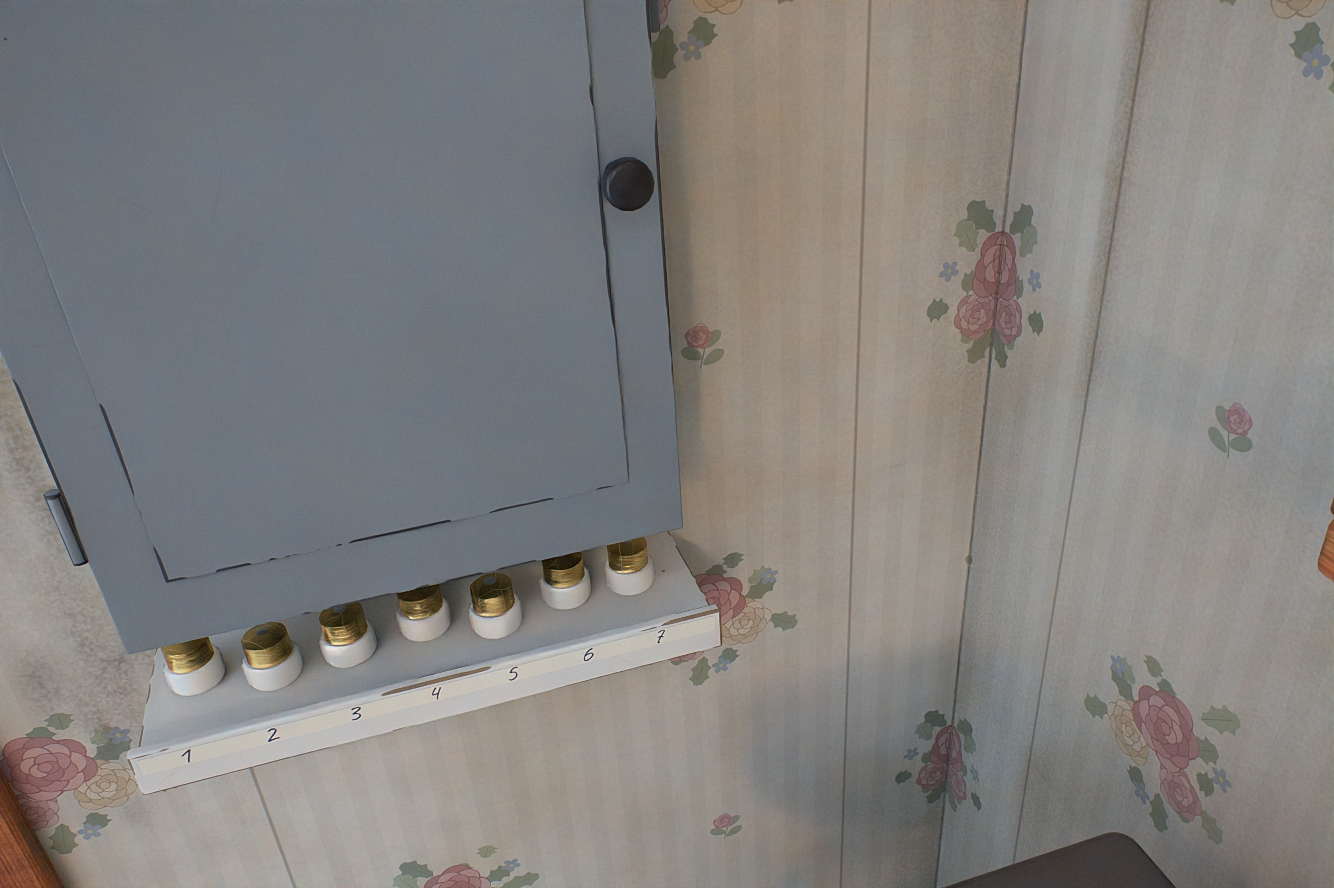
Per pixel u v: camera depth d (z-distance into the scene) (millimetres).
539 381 528
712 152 618
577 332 522
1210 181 525
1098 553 677
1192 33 517
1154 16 539
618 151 487
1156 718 654
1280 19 468
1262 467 530
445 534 555
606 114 477
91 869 725
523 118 466
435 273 486
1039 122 646
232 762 581
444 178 468
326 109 440
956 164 671
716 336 677
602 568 700
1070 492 693
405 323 493
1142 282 587
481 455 538
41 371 456
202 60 418
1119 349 617
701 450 715
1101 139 596
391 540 547
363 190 460
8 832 667
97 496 489
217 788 725
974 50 638
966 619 869
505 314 506
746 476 737
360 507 531
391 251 476
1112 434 639
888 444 762
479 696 612
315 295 475
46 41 399
